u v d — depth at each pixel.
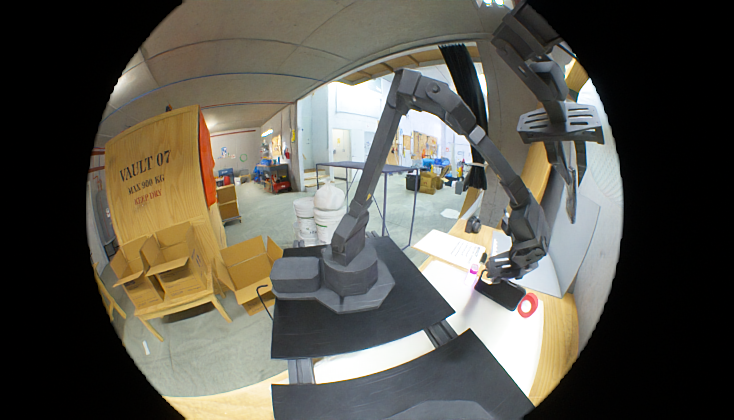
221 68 1.428
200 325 0.780
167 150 0.670
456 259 0.550
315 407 0.110
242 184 7.224
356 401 0.126
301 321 0.275
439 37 1.173
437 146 13.083
